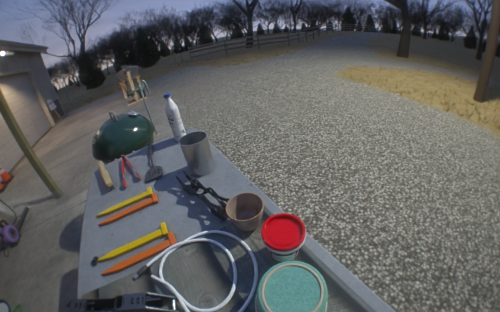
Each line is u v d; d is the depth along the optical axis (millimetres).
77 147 3224
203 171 684
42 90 5381
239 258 416
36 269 1057
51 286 953
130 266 411
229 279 376
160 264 409
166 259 428
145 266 401
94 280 376
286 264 318
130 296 293
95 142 1034
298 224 378
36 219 1589
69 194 1934
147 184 693
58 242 1319
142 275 392
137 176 746
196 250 445
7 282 893
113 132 1042
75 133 4113
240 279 374
